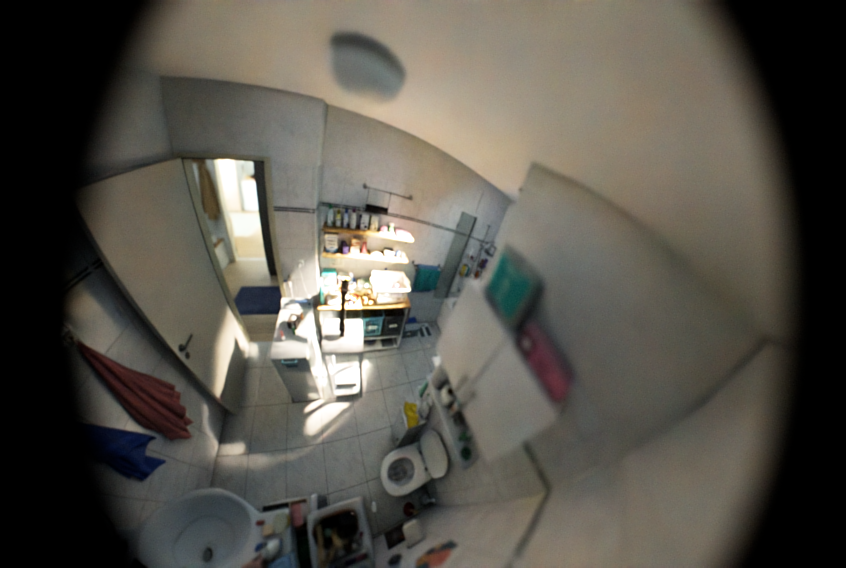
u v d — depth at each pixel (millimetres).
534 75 176
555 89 172
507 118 374
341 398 1763
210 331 730
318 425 1414
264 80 421
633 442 233
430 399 1247
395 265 2317
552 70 144
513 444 476
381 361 2404
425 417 1343
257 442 926
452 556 419
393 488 1068
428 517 1005
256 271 2160
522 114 309
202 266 651
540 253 568
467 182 2083
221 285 936
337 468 1233
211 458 539
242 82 394
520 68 180
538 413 410
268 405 1205
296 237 1244
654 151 101
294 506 513
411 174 1711
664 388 186
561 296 496
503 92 272
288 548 354
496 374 571
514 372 503
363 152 1338
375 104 403
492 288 642
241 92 430
